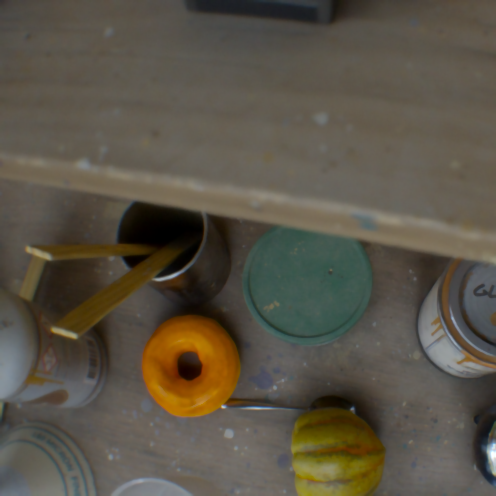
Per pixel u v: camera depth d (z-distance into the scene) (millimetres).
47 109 132
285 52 142
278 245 486
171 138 132
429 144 137
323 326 469
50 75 136
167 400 485
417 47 145
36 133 130
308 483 433
